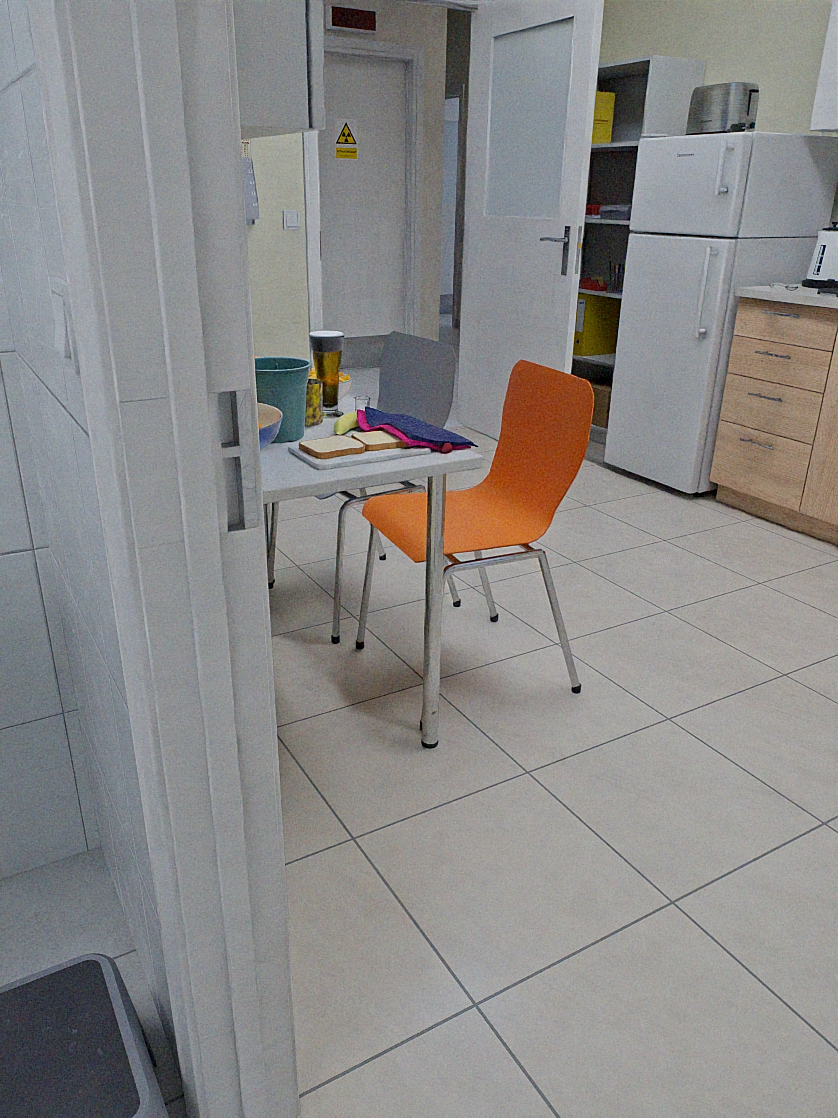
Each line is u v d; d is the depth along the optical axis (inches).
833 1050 52.33
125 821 49.12
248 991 41.50
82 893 63.17
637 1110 48.73
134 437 29.60
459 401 194.38
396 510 87.49
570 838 69.28
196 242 28.33
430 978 56.74
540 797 73.94
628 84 169.81
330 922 60.98
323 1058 51.40
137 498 30.43
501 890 64.00
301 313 163.89
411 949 58.89
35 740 61.72
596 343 180.24
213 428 30.92
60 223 28.43
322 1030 53.11
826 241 129.00
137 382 28.99
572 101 141.69
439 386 99.60
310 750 79.72
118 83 25.58
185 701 34.42
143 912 50.11
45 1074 41.15
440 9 223.83
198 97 26.81
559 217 149.64
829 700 88.89
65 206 27.95
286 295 161.13
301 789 74.50
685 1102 49.20
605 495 148.82
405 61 226.12
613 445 158.71
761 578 117.20
